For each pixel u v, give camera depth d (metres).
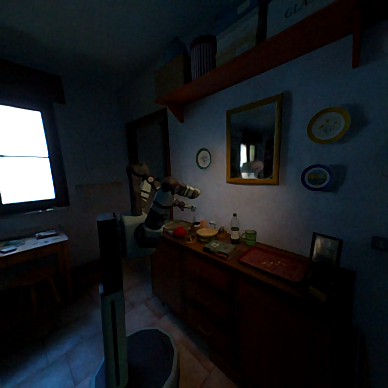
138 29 1.678
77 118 2.534
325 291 0.836
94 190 2.737
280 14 0.957
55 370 1.406
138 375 1.117
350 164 1.031
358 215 1.036
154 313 1.852
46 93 2.258
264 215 1.411
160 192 0.826
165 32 1.712
